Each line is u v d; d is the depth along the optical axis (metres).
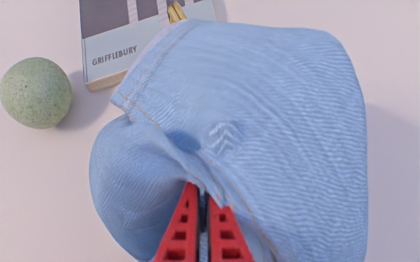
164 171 0.132
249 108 0.132
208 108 0.139
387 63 0.324
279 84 0.140
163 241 0.096
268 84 0.139
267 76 0.142
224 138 0.120
